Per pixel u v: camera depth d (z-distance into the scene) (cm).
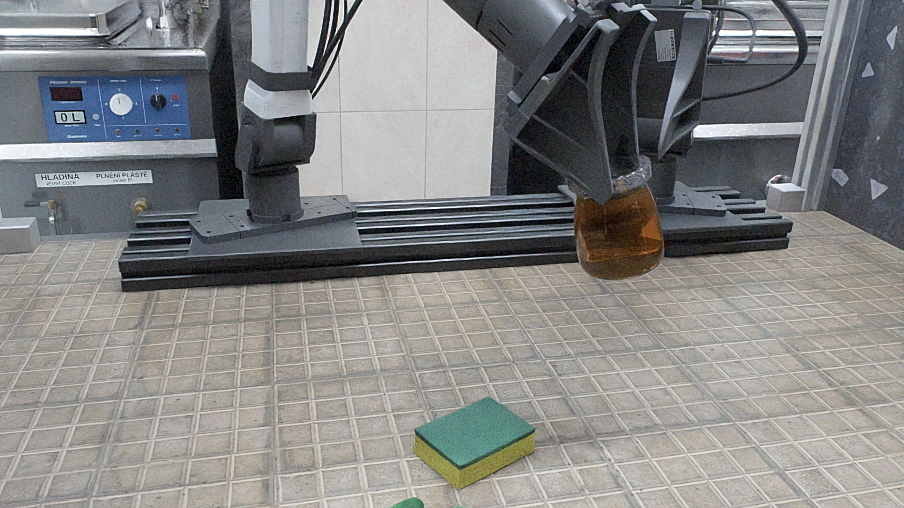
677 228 97.1
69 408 65.1
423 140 191.7
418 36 181.5
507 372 72.5
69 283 87.9
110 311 81.7
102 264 93.1
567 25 50.3
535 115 51.5
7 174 185.0
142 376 70.0
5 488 55.6
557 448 61.8
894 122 105.0
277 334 78.1
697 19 63.4
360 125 186.6
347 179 191.2
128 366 71.6
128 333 77.4
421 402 67.4
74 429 62.4
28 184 187.0
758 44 218.3
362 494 56.1
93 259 94.4
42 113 181.5
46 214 190.7
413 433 63.1
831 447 63.0
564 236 95.6
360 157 189.7
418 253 92.1
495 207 105.8
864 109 110.2
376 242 91.4
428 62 184.4
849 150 113.6
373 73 182.5
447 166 195.8
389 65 182.6
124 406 65.6
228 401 66.7
